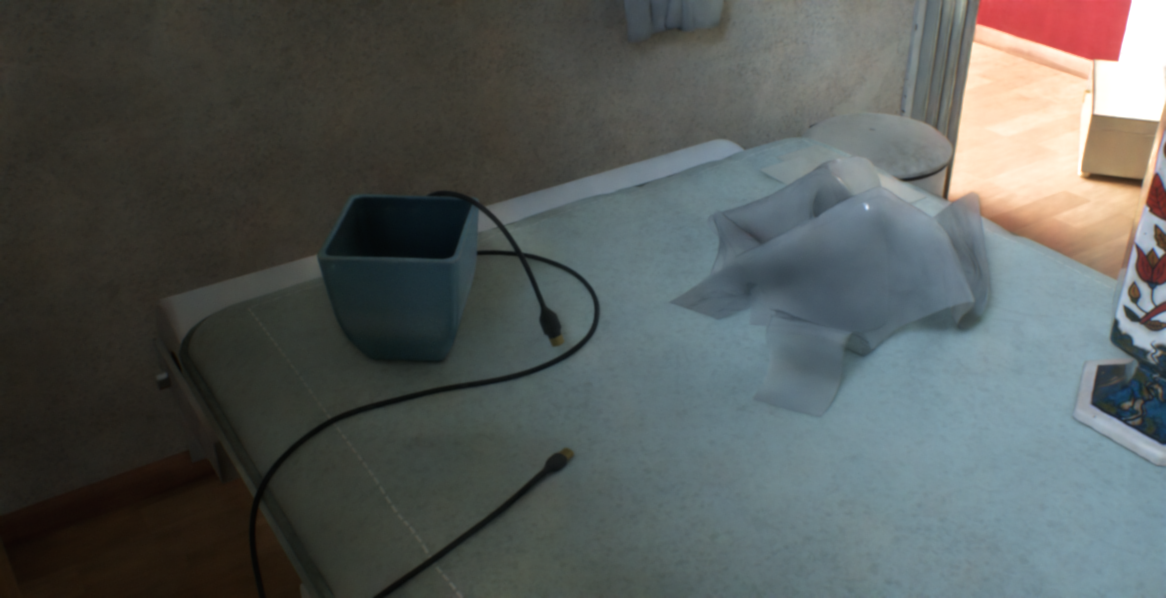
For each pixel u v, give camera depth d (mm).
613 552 600
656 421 697
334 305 718
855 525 616
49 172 1428
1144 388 671
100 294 1529
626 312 803
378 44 1588
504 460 668
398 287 704
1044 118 2802
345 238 744
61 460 1601
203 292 959
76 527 1630
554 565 593
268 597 1504
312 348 773
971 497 634
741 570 588
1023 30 3156
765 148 1040
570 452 665
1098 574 582
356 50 1575
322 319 804
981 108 2867
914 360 745
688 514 625
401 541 615
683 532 613
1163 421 658
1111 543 600
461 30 1647
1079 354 746
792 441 677
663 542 607
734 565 591
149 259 1545
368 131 1636
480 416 706
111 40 1401
